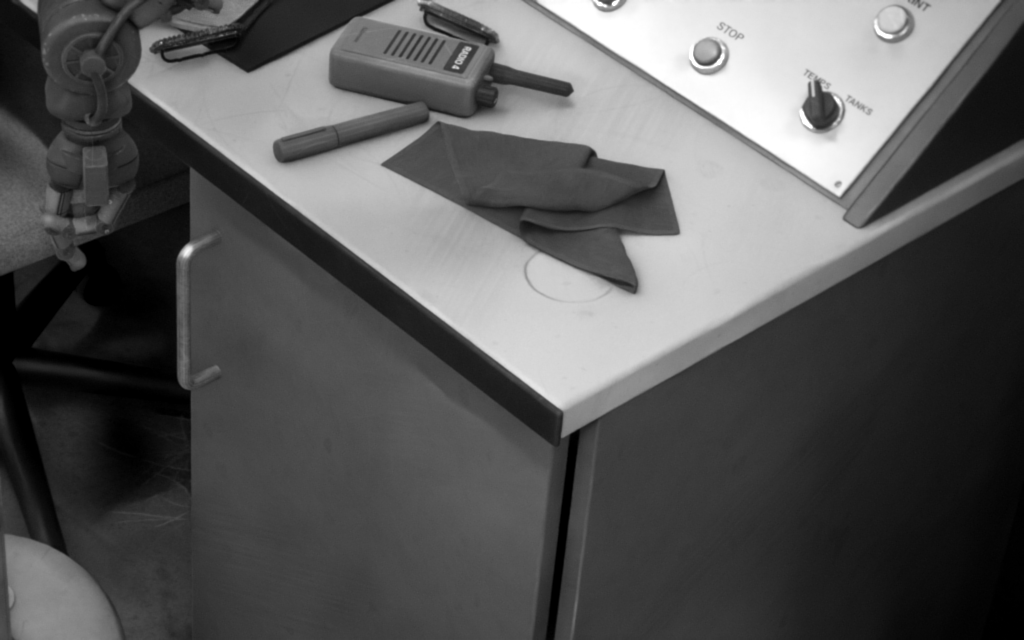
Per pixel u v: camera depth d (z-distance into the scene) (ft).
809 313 6.564
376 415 6.790
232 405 7.350
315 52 7.011
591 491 6.319
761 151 6.744
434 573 6.880
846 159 6.619
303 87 6.887
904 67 6.653
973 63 6.551
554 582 7.160
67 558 7.880
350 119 6.787
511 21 7.161
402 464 6.788
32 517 8.841
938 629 8.137
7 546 7.897
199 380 7.288
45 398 9.711
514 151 6.674
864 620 7.735
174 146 6.806
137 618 8.892
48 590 7.760
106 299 10.120
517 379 6.056
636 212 6.521
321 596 7.394
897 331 6.924
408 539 6.912
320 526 7.241
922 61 6.638
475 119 6.808
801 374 6.700
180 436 9.584
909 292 6.856
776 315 6.393
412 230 6.447
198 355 7.386
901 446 7.294
